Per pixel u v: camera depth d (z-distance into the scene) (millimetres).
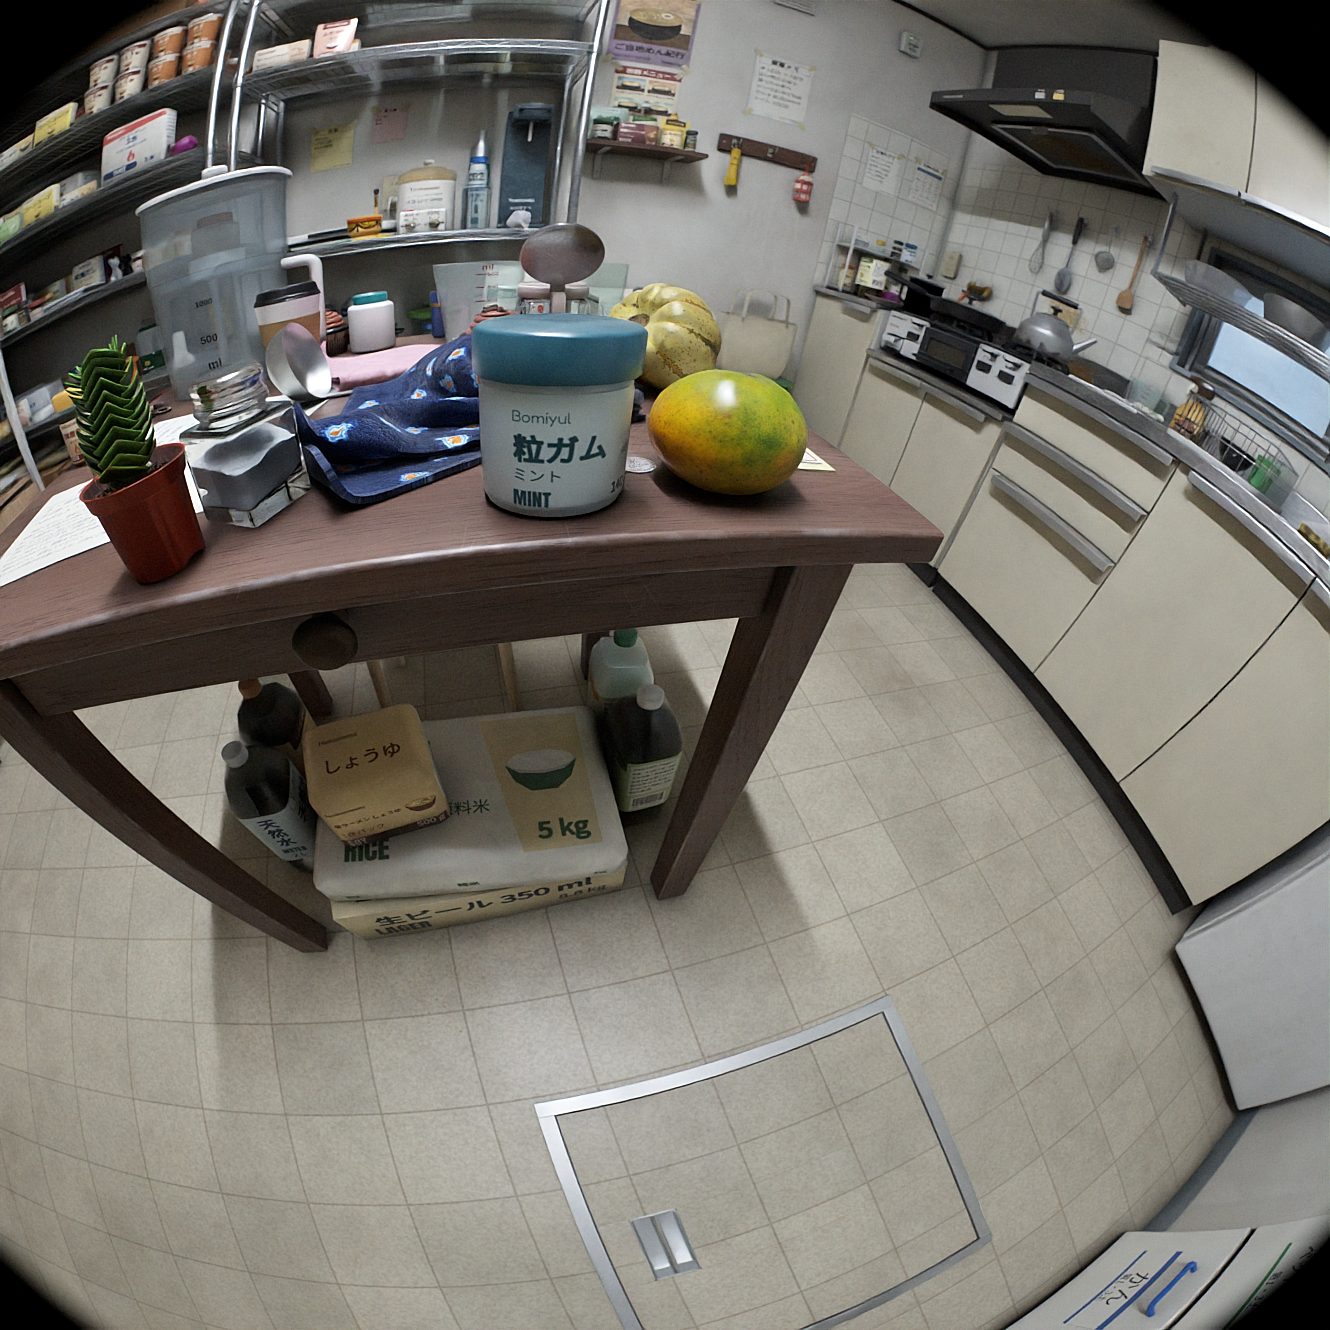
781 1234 427
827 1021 671
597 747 752
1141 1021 627
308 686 875
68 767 237
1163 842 823
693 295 327
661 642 1202
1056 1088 561
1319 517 574
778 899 814
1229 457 704
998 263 1242
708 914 786
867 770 1016
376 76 525
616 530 225
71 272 590
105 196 382
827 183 1193
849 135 1018
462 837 622
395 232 1018
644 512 239
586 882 724
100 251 606
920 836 919
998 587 1240
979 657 1323
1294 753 522
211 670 247
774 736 1051
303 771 713
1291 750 528
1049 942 766
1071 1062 592
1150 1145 425
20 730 196
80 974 476
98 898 583
